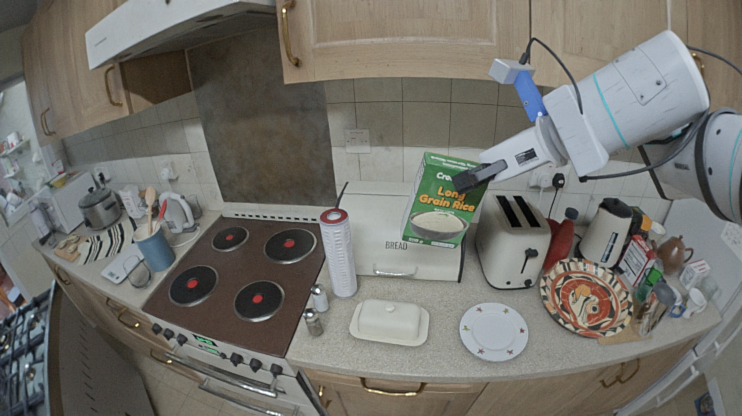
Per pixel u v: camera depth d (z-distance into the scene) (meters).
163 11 0.381
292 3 0.457
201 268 0.863
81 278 0.774
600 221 0.681
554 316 0.553
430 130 0.879
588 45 0.402
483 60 0.470
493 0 0.406
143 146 1.102
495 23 0.428
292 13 0.475
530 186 0.911
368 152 0.945
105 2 0.458
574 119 0.234
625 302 0.525
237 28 0.649
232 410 1.142
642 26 0.331
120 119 1.044
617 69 0.193
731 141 0.091
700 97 0.120
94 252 0.919
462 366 0.546
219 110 0.949
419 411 0.756
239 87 0.893
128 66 0.605
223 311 0.716
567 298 0.611
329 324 0.678
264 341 0.636
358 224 0.810
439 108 0.838
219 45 0.818
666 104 0.154
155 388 1.160
